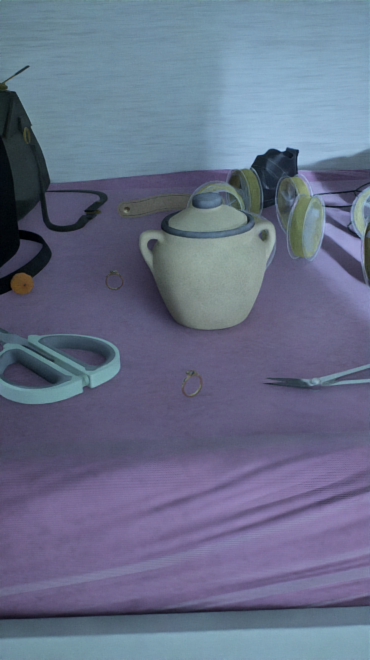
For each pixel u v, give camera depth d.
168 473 0.486
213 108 1.288
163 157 1.322
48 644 0.487
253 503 0.479
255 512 0.478
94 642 0.486
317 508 0.478
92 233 0.998
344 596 0.500
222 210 0.676
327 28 1.236
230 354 0.650
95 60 1.253
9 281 0.815
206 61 1.255
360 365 0.622
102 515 0.479
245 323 0.709
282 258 0.876
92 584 0.494
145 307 0.755
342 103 1.287
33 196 1.050
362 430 0.529
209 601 0.502
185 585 0.495
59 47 1.243
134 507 0.479
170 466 0.490
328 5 1.221
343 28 1.236
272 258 0.817
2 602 0.502
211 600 0.501
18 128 1.051
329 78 1.269
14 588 0.496
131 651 0.490
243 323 0.709
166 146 1.314
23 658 0.492
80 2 1.215
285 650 0.492
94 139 1.308
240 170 0.985
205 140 1.311
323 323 0.702
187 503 0.479
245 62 1.257
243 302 0.683
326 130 1.306
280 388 0.591
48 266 0.882
